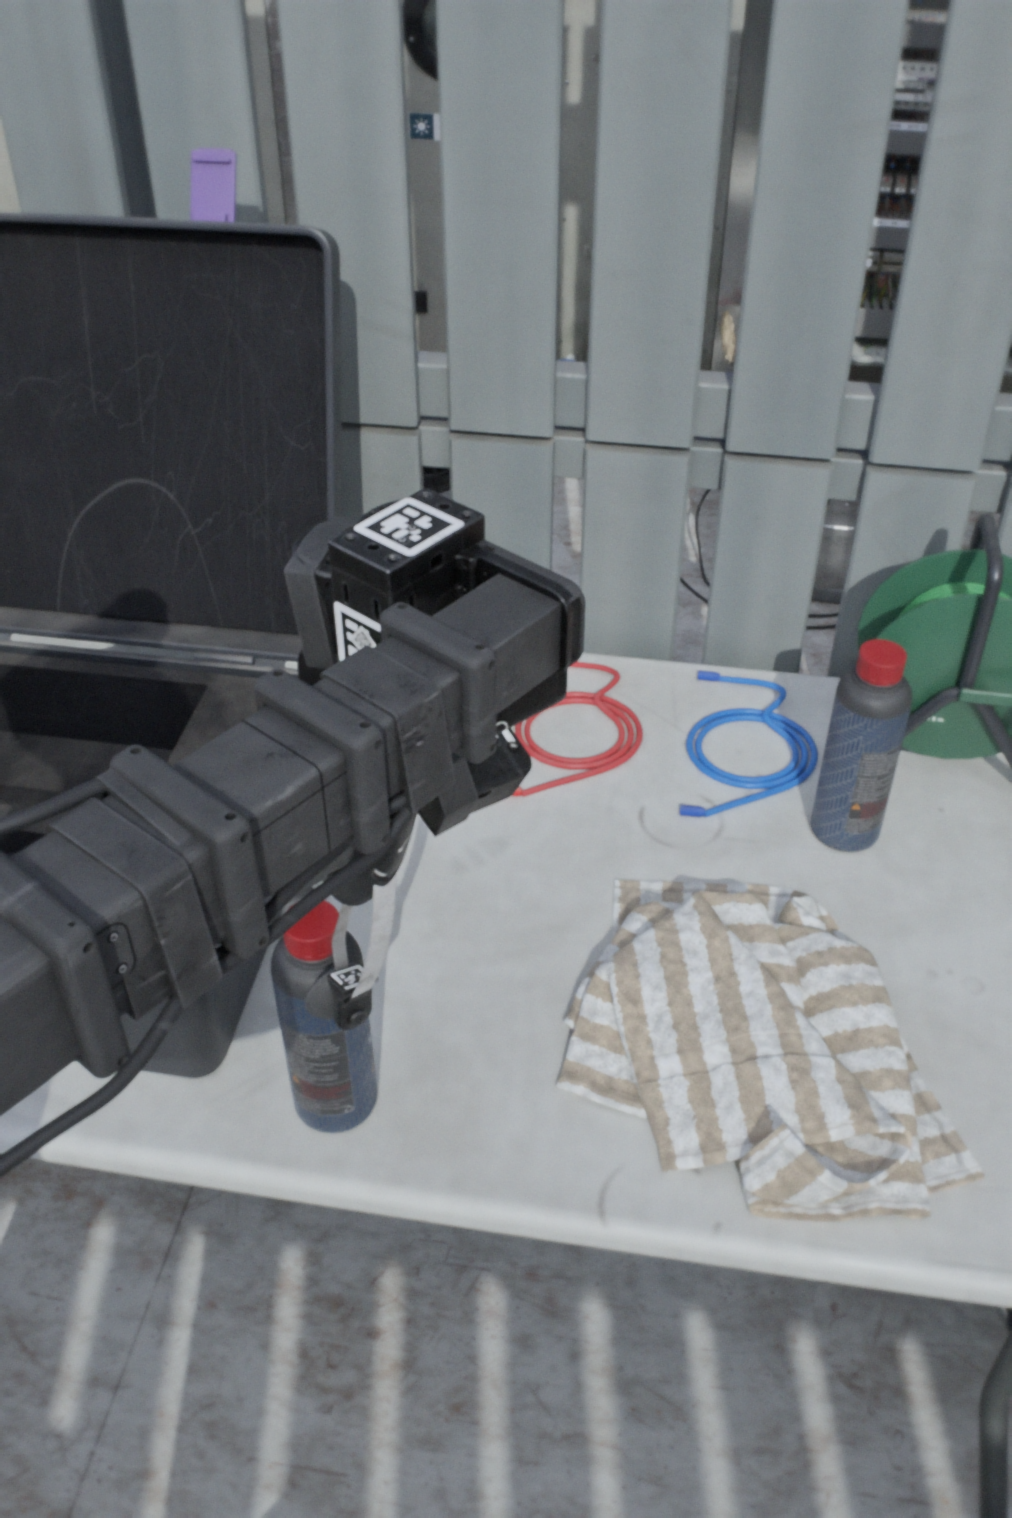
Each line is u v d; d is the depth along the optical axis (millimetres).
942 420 1113
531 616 492
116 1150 891
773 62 962
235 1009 948
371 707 450
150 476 1093
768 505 1190
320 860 458
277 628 1132
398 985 992
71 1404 1492
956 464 1135
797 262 1051
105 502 1109
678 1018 915
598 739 1200
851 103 971
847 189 1009
